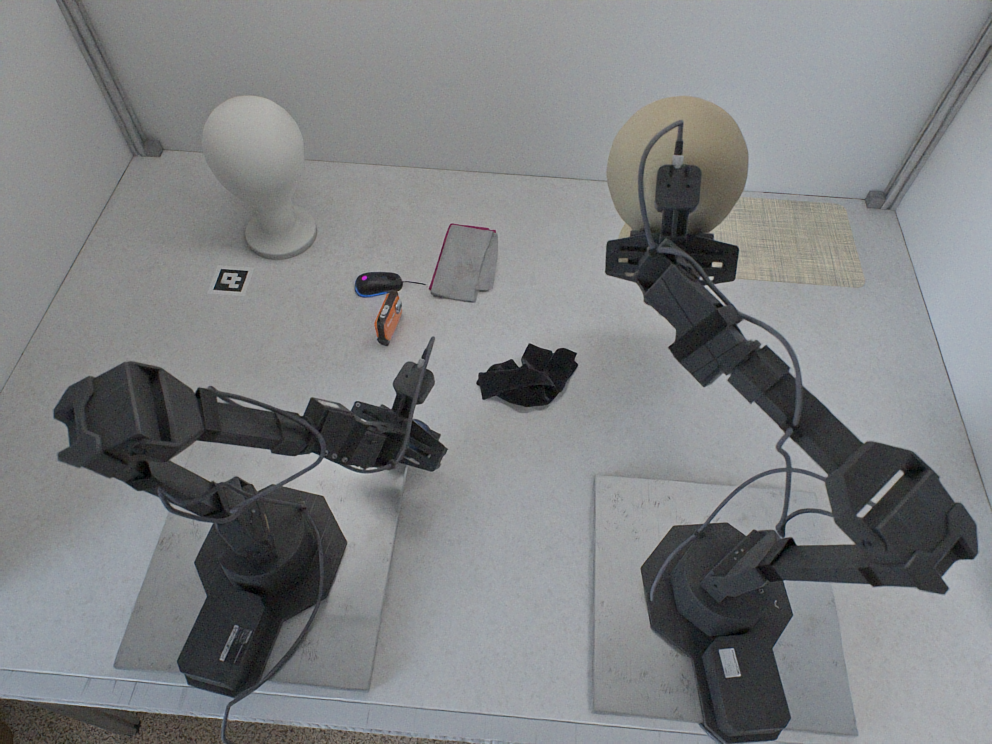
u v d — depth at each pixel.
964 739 0.957
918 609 1.052
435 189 1.533
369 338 1.308
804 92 1.348
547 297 1.371
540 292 1.378
